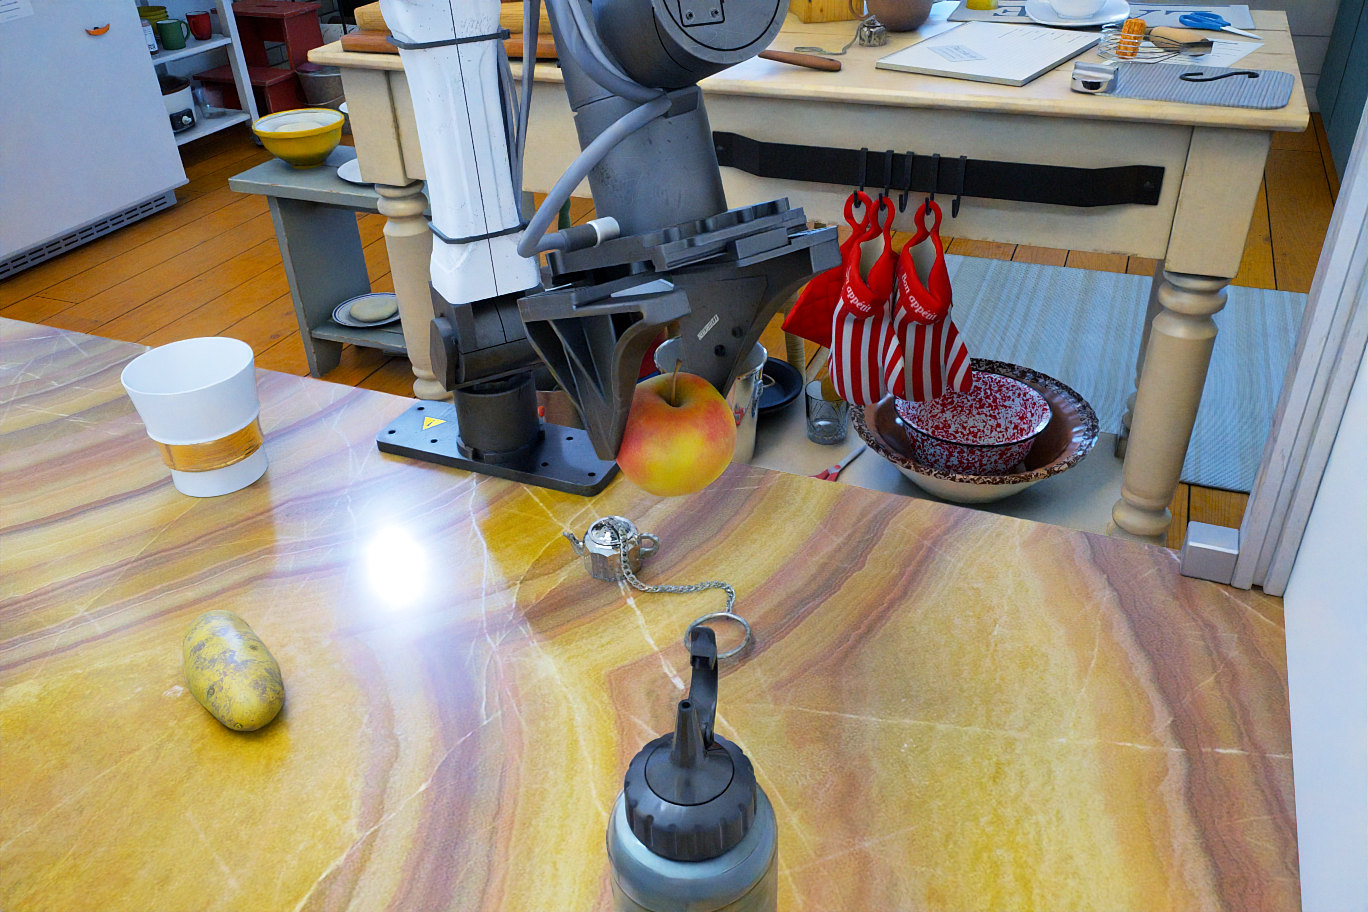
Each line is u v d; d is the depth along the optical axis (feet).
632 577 2.376
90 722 2.064
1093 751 1.923
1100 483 6.059
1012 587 2.306
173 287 10.518
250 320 9.824
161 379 2.723
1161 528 5.197
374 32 5.477
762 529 2.509
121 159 11.423
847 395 5.208
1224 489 7.091
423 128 2.334
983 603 2.266
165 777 1.943
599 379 1.622
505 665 2.155
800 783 1.883
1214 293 4.589
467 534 2.530
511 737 1.994
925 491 5.957
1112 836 1.773
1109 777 1.874
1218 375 8.346
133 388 2.627
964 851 1.756
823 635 2.198
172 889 1.747
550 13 1.484
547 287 1.617
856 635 2.195
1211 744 1.929
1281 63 4.628
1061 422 6.016
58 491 2.743
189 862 1.789
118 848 1.818
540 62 5.128
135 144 11.549
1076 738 1.949
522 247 1.427
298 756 1.973
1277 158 12.675
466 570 2.416
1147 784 1.859
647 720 2.018
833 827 1.803
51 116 10.623
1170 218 4.462
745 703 2.046
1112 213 4.537
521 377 2.702
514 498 2.649
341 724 2.036
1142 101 4.218
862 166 4.707
